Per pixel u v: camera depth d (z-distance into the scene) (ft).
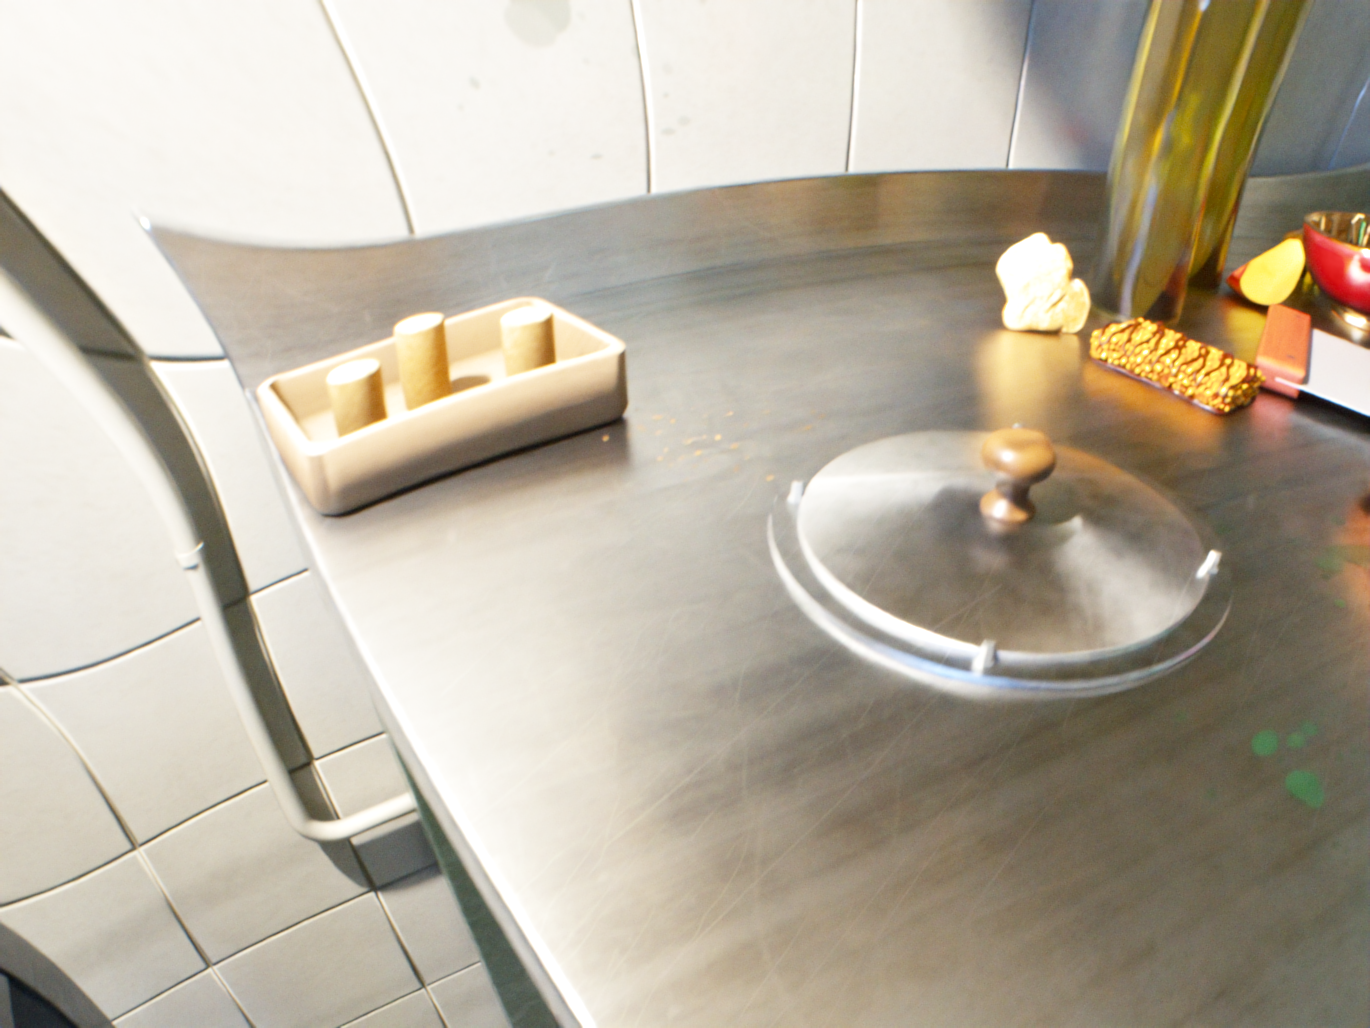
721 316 1.669
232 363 1.410
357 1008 2.905
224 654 1.815
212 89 1.352
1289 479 1.462
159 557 1.634
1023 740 1.017
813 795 0.940
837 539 1.181
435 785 0.908
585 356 1.266
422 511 1.196
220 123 1.363
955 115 1.957
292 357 1.456
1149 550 1.222
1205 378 1.565
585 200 1.667
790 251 1.922
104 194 1.357
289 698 2.080
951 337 1.682
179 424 1.511
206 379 1.492
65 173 1.343
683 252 1.785
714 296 1.739
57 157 1.337
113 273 1.388
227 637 1.799
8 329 1.344
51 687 1.664
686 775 0.941
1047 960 0.840
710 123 1.683
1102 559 1.186
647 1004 0.776
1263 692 1.106
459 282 1.550
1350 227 2.174
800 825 0.913
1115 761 1.009
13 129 1.324
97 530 1.545
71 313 1.395
